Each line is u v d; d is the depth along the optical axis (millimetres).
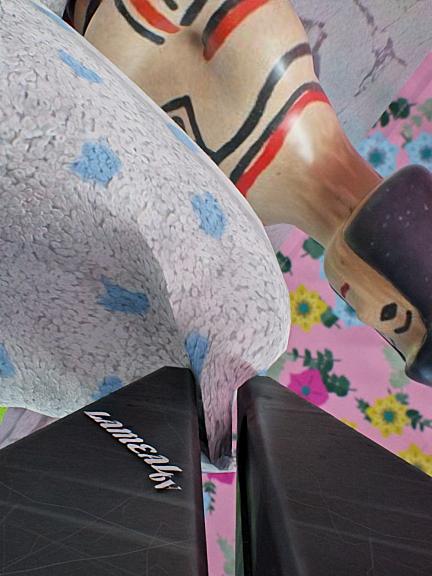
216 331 103
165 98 186
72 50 122
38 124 104
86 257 110
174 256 105
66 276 113
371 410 496
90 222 106
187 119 185
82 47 128
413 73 469
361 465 86
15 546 62
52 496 71
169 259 104
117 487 74
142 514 70
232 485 544
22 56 109
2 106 104
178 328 104
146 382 105
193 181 114
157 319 113
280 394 107
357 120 457
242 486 100
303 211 188
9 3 121
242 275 109
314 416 100
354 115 448
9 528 65
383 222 171
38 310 120
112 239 106
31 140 104
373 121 477
